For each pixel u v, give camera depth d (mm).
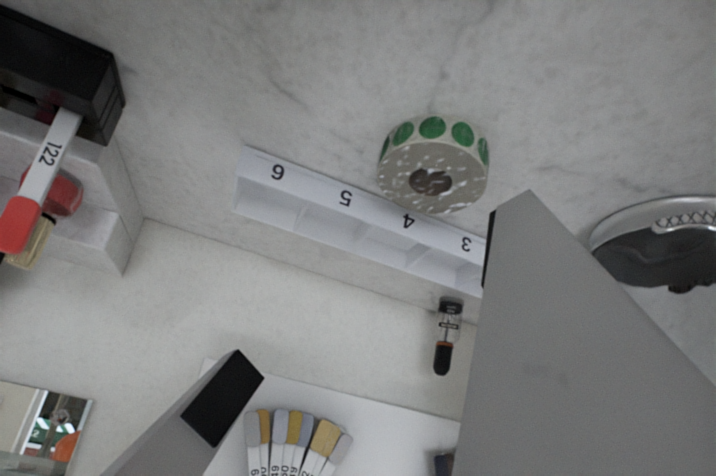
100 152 265
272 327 410
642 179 215
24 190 198
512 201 79
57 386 343
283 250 395
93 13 189
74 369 350
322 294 433
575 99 180
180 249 397
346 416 396
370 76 190
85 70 201
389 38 171
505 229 68
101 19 191
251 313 406
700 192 215
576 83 172
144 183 328
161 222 392
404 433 411
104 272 372
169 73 214
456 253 287
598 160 209
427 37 167
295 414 359
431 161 211
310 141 242
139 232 388
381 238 320
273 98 216
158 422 117
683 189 215
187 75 213
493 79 179
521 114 193
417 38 168
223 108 230
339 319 434
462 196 233
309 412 386
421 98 196
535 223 61
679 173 206
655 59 157
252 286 412
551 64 167
